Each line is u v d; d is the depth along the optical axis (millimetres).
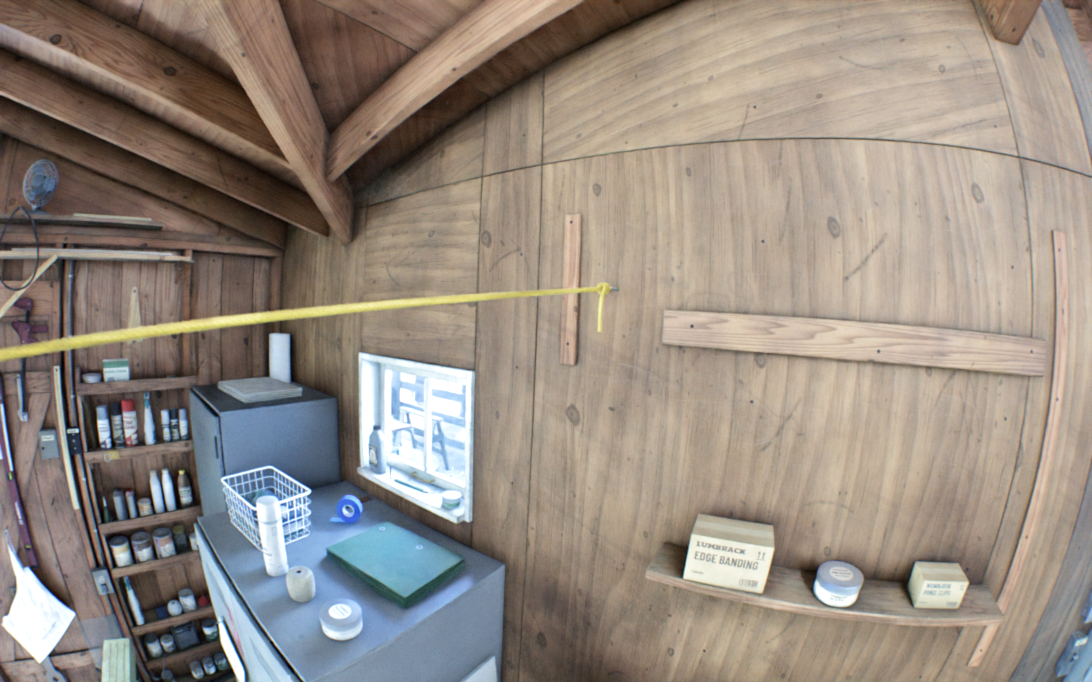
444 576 1038
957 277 488
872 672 531
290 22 685
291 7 645
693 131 815
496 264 1151
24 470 911
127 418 1336
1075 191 232
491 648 1124
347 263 1611
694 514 836
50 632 789
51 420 1078
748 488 766
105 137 864
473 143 1195
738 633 753
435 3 753
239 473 1219
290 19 676
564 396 1034
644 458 910
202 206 1591
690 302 843
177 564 1570
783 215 714
